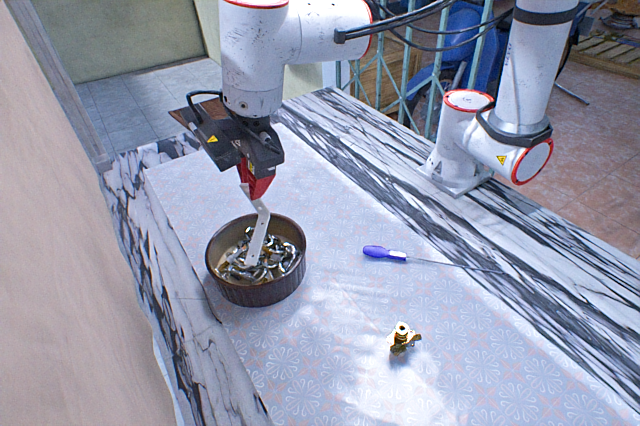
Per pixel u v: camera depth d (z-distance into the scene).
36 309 0.244
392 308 0.706
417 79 2.139
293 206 0.941
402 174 1.033
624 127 2.699
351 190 0.984
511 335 0.657
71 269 0.369
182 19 3.819
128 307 0.590
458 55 2.110
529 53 0.637
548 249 0.809
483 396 0.580
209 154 0.474
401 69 2.675
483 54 2.130
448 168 0.938
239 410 0.575
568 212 2.028
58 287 0.316
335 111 1.331
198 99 3.254
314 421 0.560
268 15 0.405
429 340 0.654
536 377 0.600
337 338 0.662
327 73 2.237
